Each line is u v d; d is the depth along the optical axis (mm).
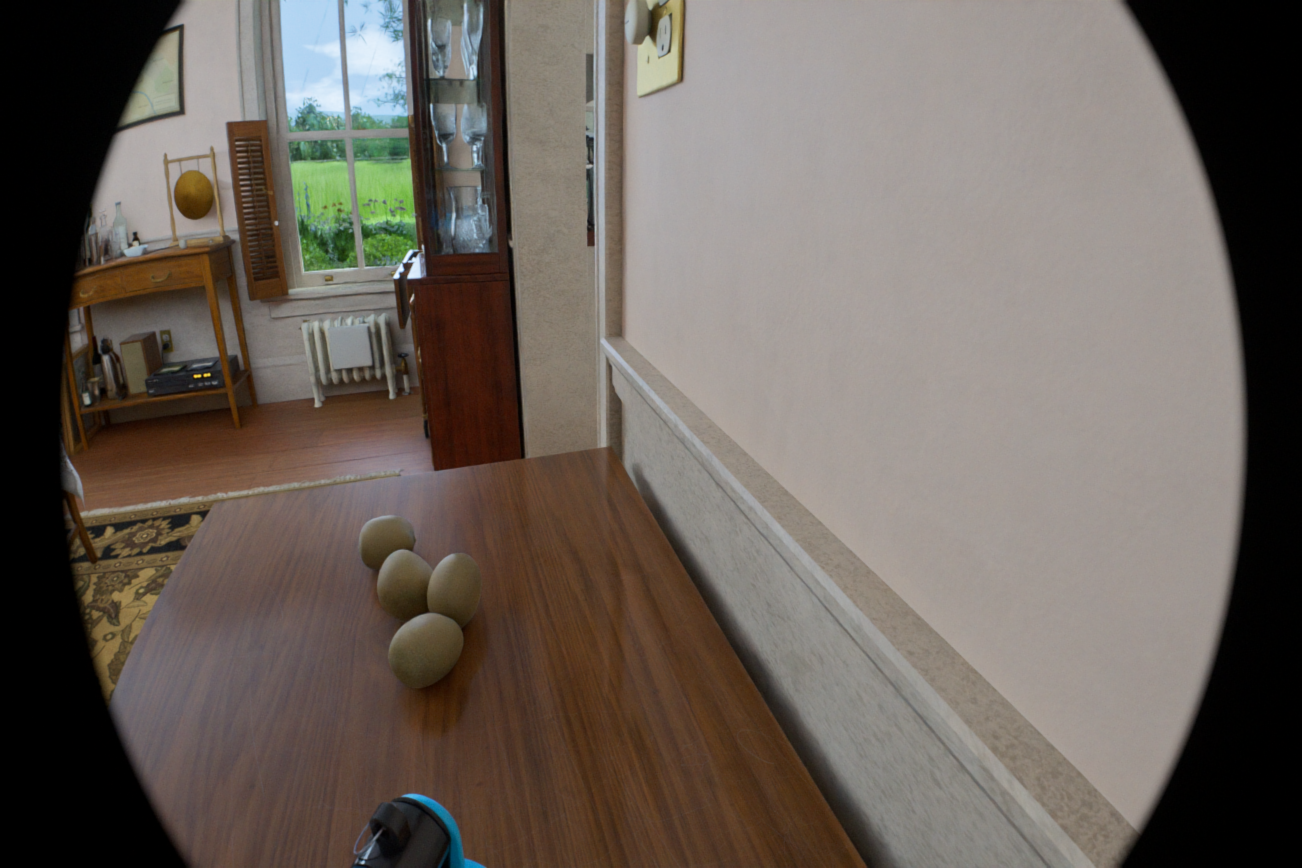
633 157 585
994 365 202
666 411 478
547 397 1834
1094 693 168
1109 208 152
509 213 1948
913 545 252
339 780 291
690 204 457
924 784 240
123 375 2610
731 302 404
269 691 340
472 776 303
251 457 2373
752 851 271
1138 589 153
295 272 2954
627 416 702
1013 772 176
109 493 2001
